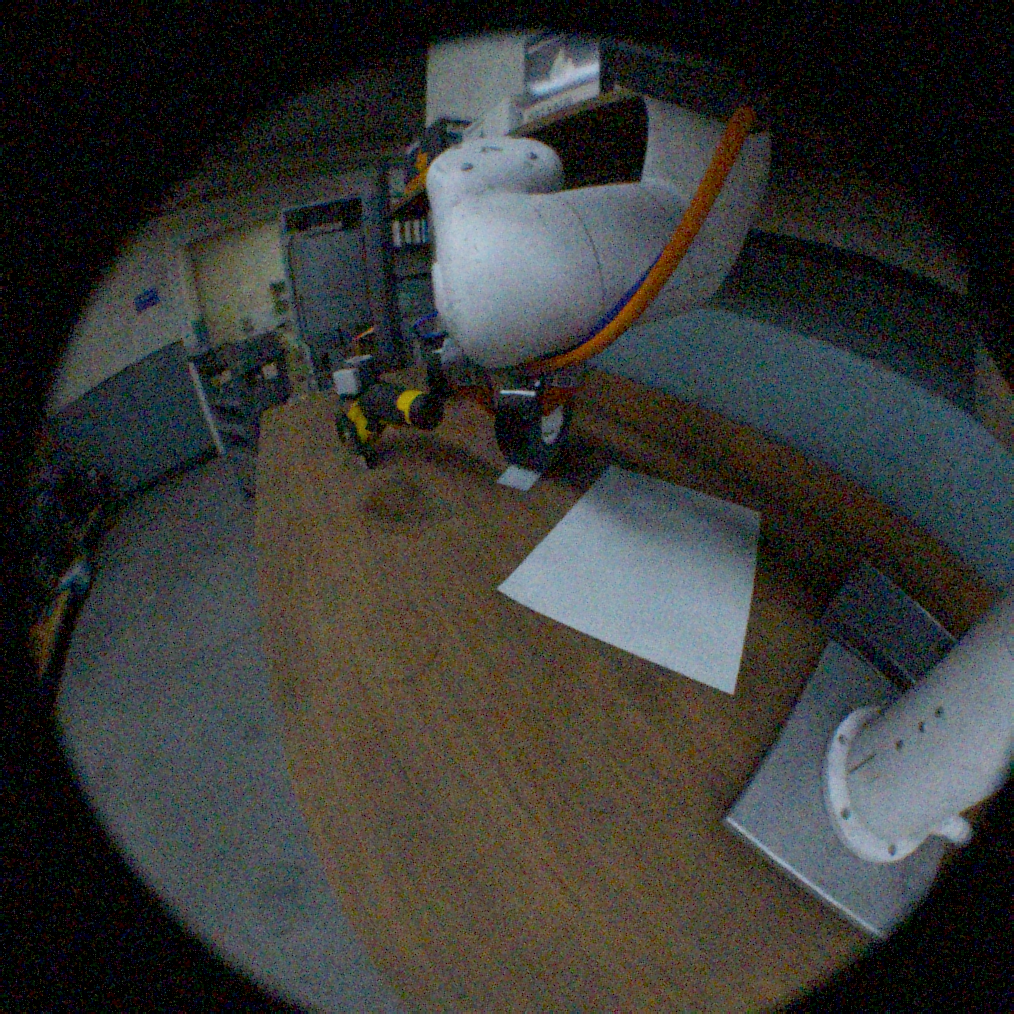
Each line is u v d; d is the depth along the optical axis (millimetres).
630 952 124
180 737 881
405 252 2744
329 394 833
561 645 288
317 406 764
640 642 288
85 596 1308
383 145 1879
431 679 263
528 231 105
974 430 195
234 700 1047
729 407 463
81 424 1502
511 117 302
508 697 254
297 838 740
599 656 280
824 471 366
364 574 345
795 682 252
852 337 279
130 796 626
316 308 899
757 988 88
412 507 430
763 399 414
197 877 530
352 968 477
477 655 280
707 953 116
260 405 1473
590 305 129
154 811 632
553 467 502
